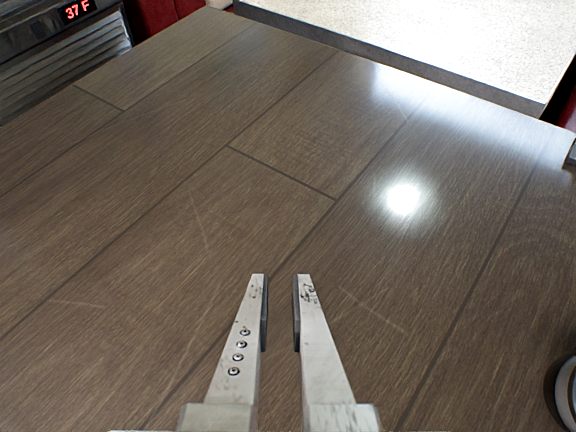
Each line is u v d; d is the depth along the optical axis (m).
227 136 0.616
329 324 0.435
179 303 0.454
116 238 0.510
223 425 0.111
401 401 0.386
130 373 0.409
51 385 0.404
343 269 0.474
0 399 0.396
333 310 0.444
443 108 0.642
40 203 0.548
